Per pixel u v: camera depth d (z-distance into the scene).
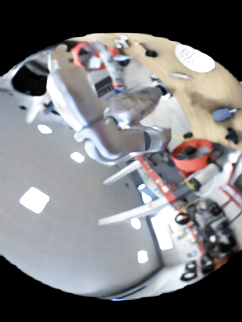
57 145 3.647
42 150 2.631
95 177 4.645
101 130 0.077
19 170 1.441
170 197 1.751
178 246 2.391
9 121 1.325
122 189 6.350
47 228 1.156
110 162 0.105
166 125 1.632
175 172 2.284
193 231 2.638
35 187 1.660
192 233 2.573
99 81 0.847
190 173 1.640
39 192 1.678
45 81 0.897
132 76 0.820
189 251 1.631
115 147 0.093
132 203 5.874
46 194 1.833
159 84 0.237
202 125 0.196
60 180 2.614
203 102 0.115
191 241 2.161
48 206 1.638
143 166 3.726
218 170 0.841
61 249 0.913
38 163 2.183
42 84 0.893
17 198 1.025
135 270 1.115
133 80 0.932
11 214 0.649
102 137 0.081
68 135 5.282
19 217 0.781
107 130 0.080
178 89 0.146
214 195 1.287
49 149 3.014
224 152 0.609
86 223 2.150
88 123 0.073
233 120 0.063
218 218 0.379
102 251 1.536
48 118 4.196
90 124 0.074
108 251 1.643
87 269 0.675
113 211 3.643
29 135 2.280
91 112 0.066
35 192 1.569
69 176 3.120
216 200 1.231
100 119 0.081
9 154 1.264
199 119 0.188
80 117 0.064
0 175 0.826
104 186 4.716
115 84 0.287
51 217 1.476
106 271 0.808
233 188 0.515
